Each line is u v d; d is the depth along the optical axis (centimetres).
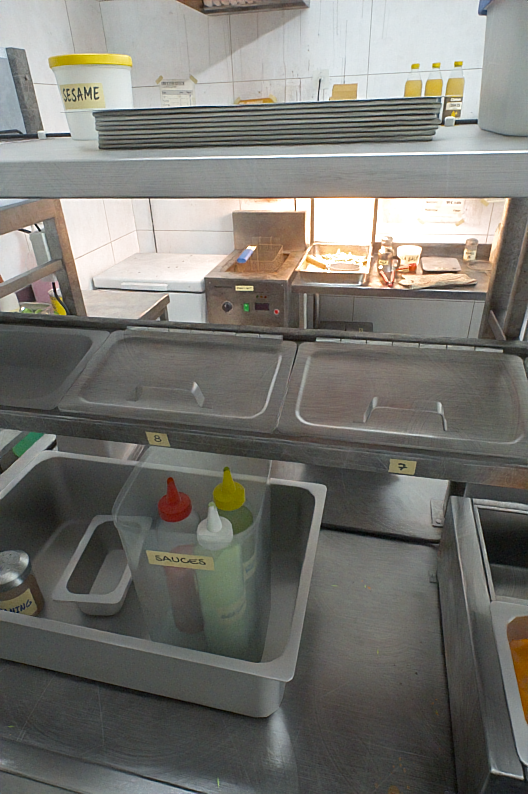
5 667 69.9
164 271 248.0
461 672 57.5
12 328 71.6
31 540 85.9
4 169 36.5
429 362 58.5
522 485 47.3
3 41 178.9
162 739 61.2
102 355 64.2
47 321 71.7
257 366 60.6
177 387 54.7
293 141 41.5
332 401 54.8
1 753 52.6
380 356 59.8
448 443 48.3
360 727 61.6
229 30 226.9
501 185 29.8
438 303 268.3
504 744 45.7
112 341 66.5
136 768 58.5
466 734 52.8
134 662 61.0
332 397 55.3
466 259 236.2
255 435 51.2
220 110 41.5
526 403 51.5
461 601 60.7
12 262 192.7
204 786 56.7
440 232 249.9
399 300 272.3
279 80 232.4
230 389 57.8
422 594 78.0
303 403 55.0
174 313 243.8
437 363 58.3
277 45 225.6
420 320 275.3
